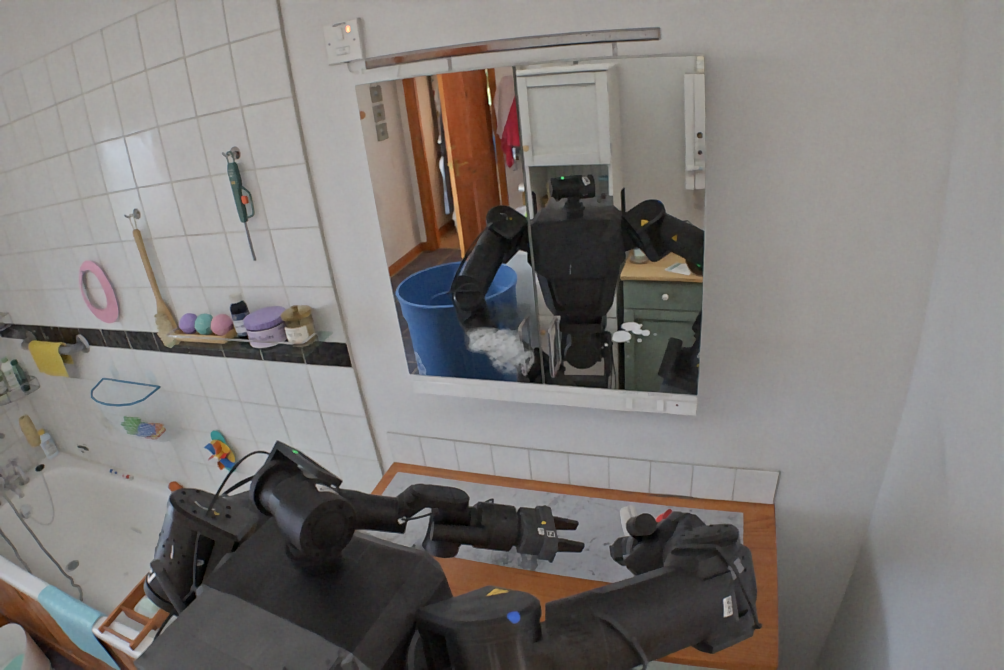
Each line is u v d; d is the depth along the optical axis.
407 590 0.581
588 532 1.355
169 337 1.651
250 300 1.528
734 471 1.342
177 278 1.576
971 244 0.823
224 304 1.566
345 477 1.758
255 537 0.657
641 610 0.550
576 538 1.342
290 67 1.183
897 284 1.035
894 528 1.121
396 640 0.540
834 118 0.935
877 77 0.875
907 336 1.075
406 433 1.603
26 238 1.742
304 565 0.580
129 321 1.744
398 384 1.526
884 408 1.162
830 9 0.847
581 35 0.814
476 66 1.080
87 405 2.097
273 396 1.682
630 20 0.961
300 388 1.629
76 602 1.593
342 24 1.091
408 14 1.062
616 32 0.798
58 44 1.320
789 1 0.863
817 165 0.984
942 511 0.878
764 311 1.149
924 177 0.926
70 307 1.828
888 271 1.030
